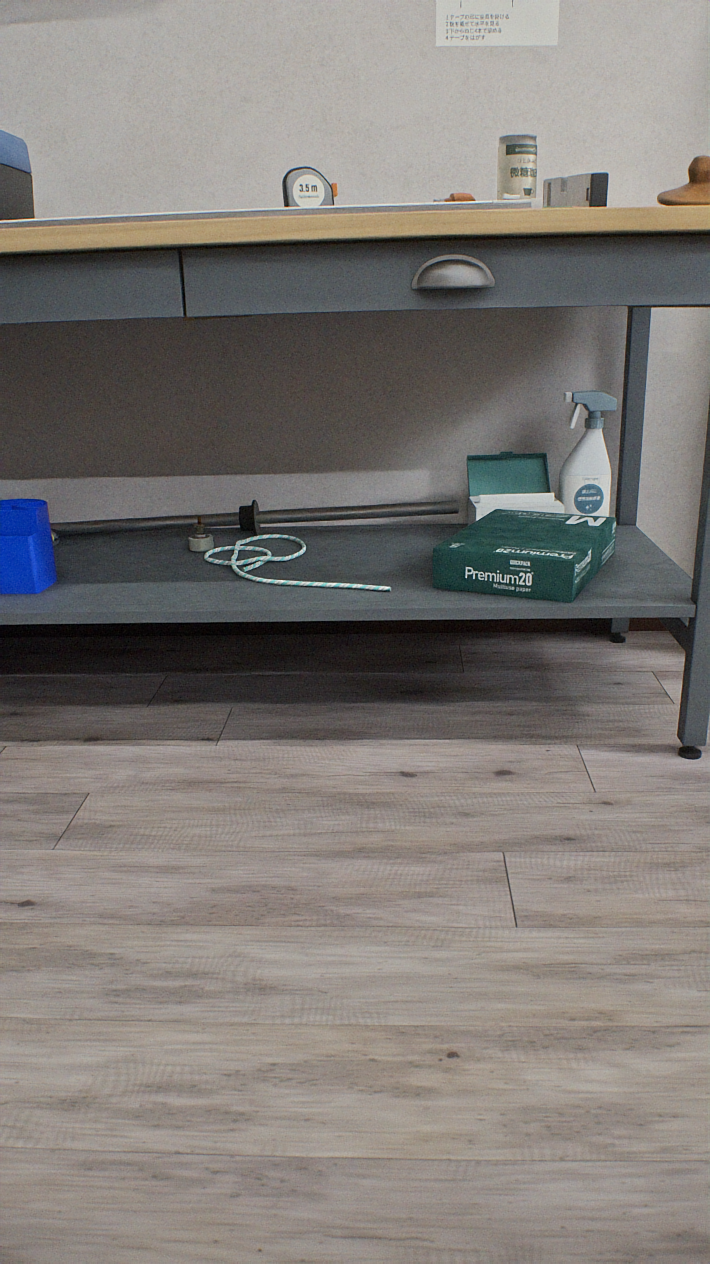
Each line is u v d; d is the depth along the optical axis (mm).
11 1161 734
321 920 1027
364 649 1841
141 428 1816
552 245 1129
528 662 1750
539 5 1535
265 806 1268
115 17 1570
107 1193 706
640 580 1400
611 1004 888
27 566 1407
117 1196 703
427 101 1595
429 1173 717
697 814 1214
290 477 1836
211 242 1119
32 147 1648
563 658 1765
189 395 1789
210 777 1351
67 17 1573
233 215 1122
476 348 1735
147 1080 814
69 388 1795
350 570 1497
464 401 1770
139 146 1641
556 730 1468
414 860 1134
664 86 1568
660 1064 814
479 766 1361
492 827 1201
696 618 1286
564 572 1293
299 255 1147
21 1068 829
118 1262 651
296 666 1763
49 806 1282
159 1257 655
